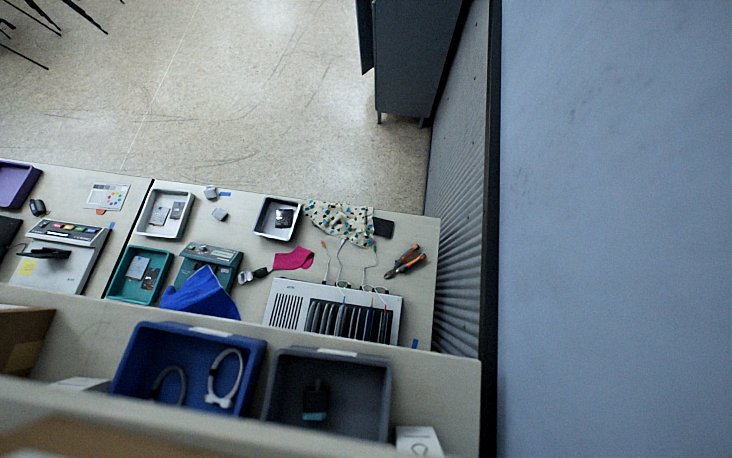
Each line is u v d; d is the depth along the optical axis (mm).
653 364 245
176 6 2628
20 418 160
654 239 260
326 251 995
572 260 369
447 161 1297
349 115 2240
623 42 333
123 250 1010
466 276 767
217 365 466
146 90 2328
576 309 349
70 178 1090
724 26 226
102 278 970
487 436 506
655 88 281
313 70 2383
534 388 414
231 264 926
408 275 967
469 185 856
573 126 407
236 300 945
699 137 233
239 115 2246
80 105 2286
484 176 691
